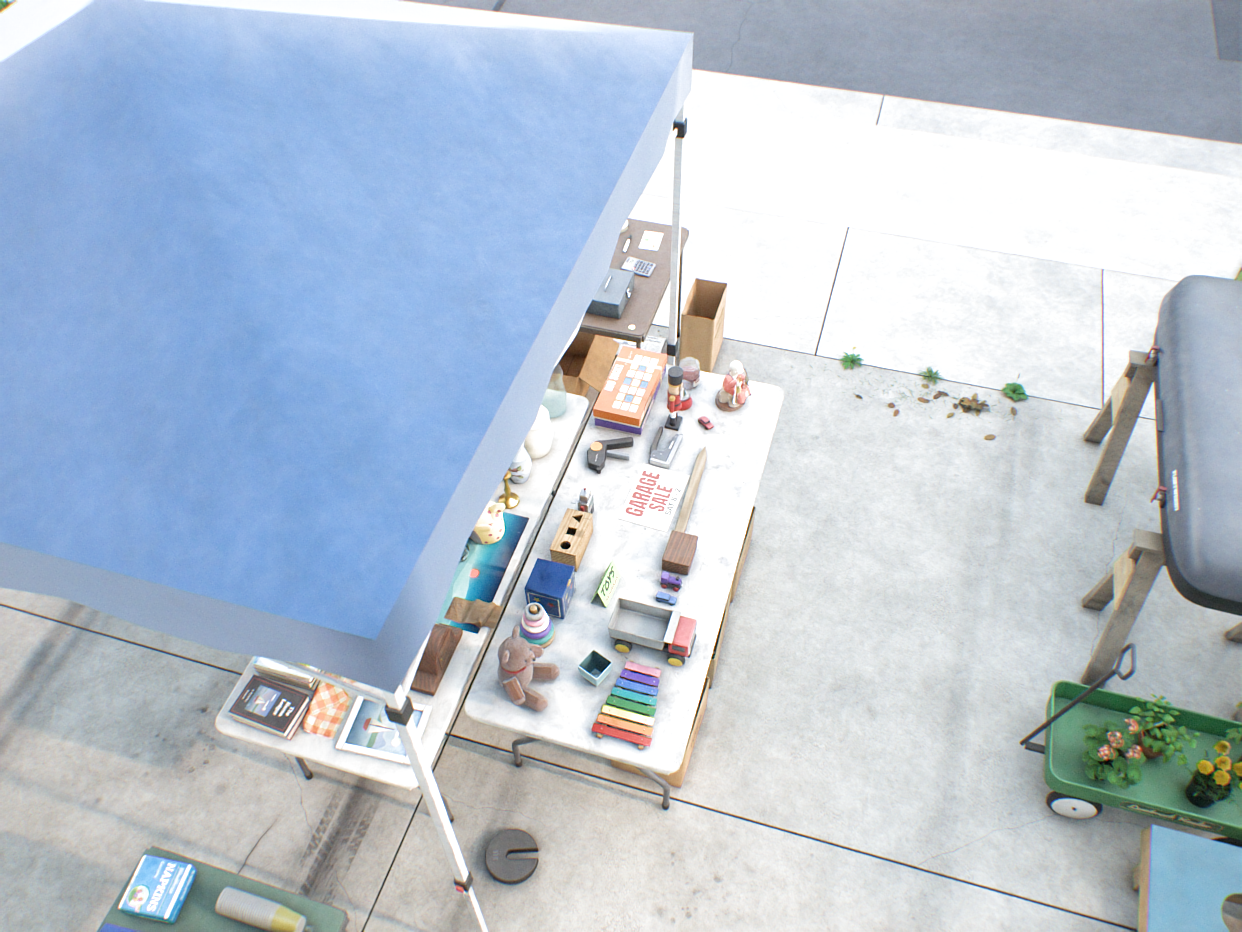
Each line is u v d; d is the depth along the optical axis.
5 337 2.332
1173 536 3.647
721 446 4.199
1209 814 3.705
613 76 3.183
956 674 4.325
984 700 4.244
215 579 2.024
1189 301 4.264
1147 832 3.610
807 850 3.857
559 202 2.802
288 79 2.693
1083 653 4.377
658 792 4.017
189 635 2.173
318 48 2.781
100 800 4.041
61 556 2.090
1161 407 4.075
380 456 2.169
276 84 2.667
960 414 5.300
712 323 5.233
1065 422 5.248
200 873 3.137
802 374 5.515
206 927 3.033
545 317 2.541
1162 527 3.827
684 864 3.833
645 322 4.741
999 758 4.078
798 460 5.119
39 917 3.753
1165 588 4.582
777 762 4.087
